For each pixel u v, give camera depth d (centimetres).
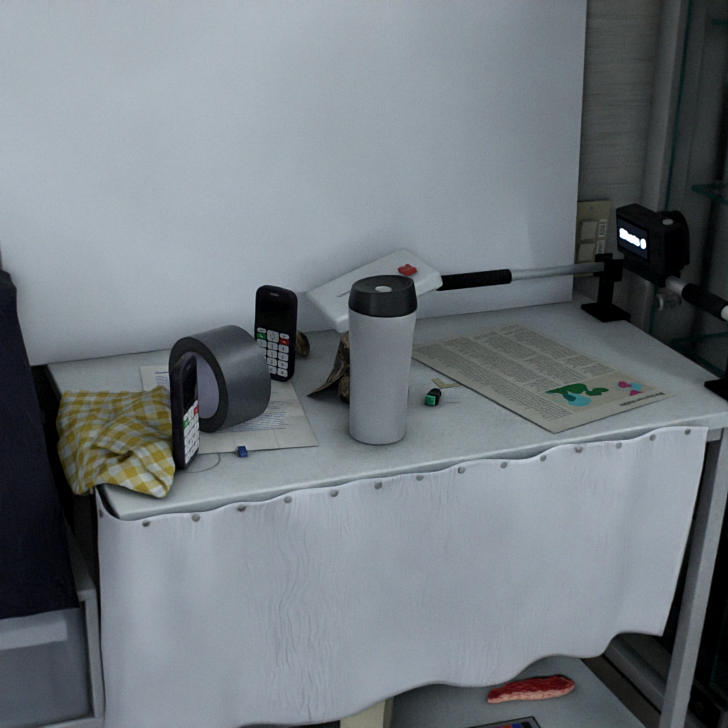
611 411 151.6
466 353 166.8
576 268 177.2
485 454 140.6
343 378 150.4
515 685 192.4
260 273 166.5
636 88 183.4
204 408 143.8
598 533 150.0
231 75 156.7
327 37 160.1
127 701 134.5
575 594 153.5
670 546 156.9
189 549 128.2
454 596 146.7
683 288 162.7
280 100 160.3
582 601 154.0
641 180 190.1
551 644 156.7
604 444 145.8
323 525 134.0
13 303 144.0
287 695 141.9
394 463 137.5
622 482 147.8
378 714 168.7
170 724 135.8
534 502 143.6
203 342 137.9
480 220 177.1
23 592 134.3
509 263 181.2
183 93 155.0
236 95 157.8
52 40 146.7
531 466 141.5
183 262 161.8
